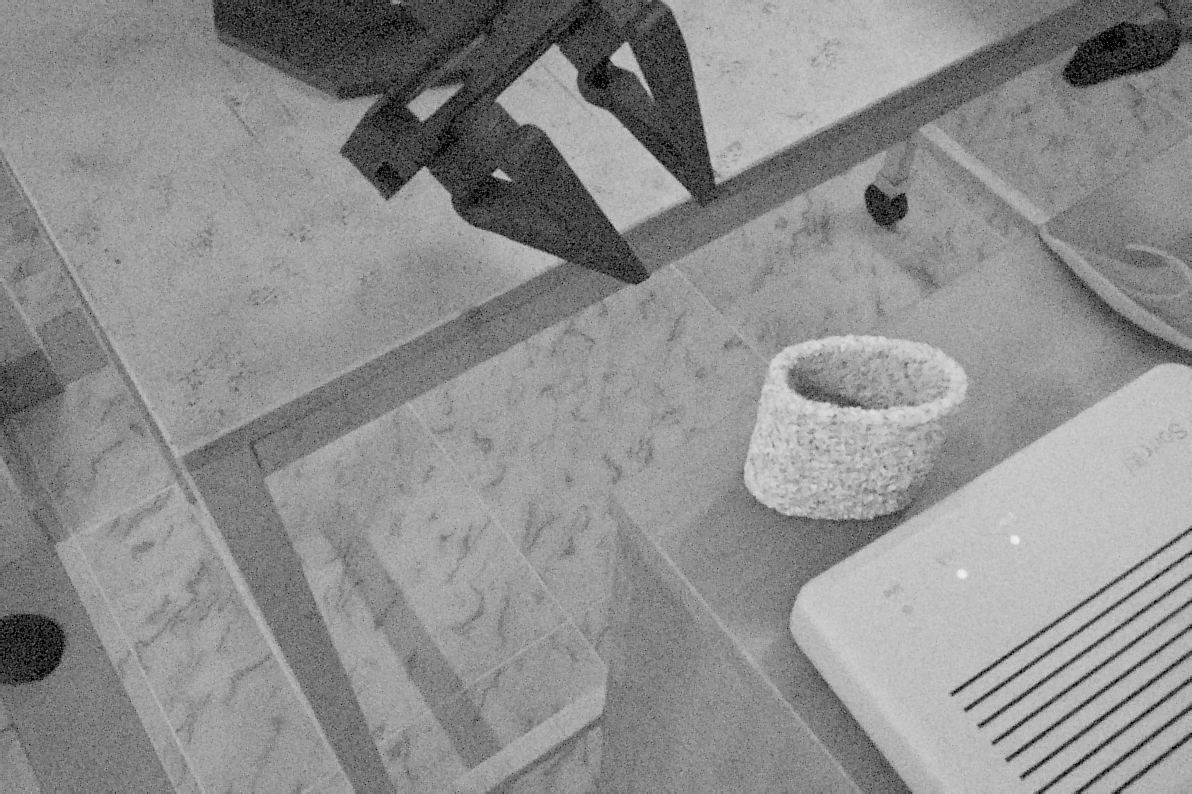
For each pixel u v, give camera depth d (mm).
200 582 1411
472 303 523
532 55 428
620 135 587
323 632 658
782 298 1679
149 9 640
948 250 1736
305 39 613
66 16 636
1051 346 560
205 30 631
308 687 696
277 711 1320
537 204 415
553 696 1334
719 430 530
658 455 1523
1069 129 1890
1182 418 492
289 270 533
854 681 431
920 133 1590
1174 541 459
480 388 1581
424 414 1556
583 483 1497
